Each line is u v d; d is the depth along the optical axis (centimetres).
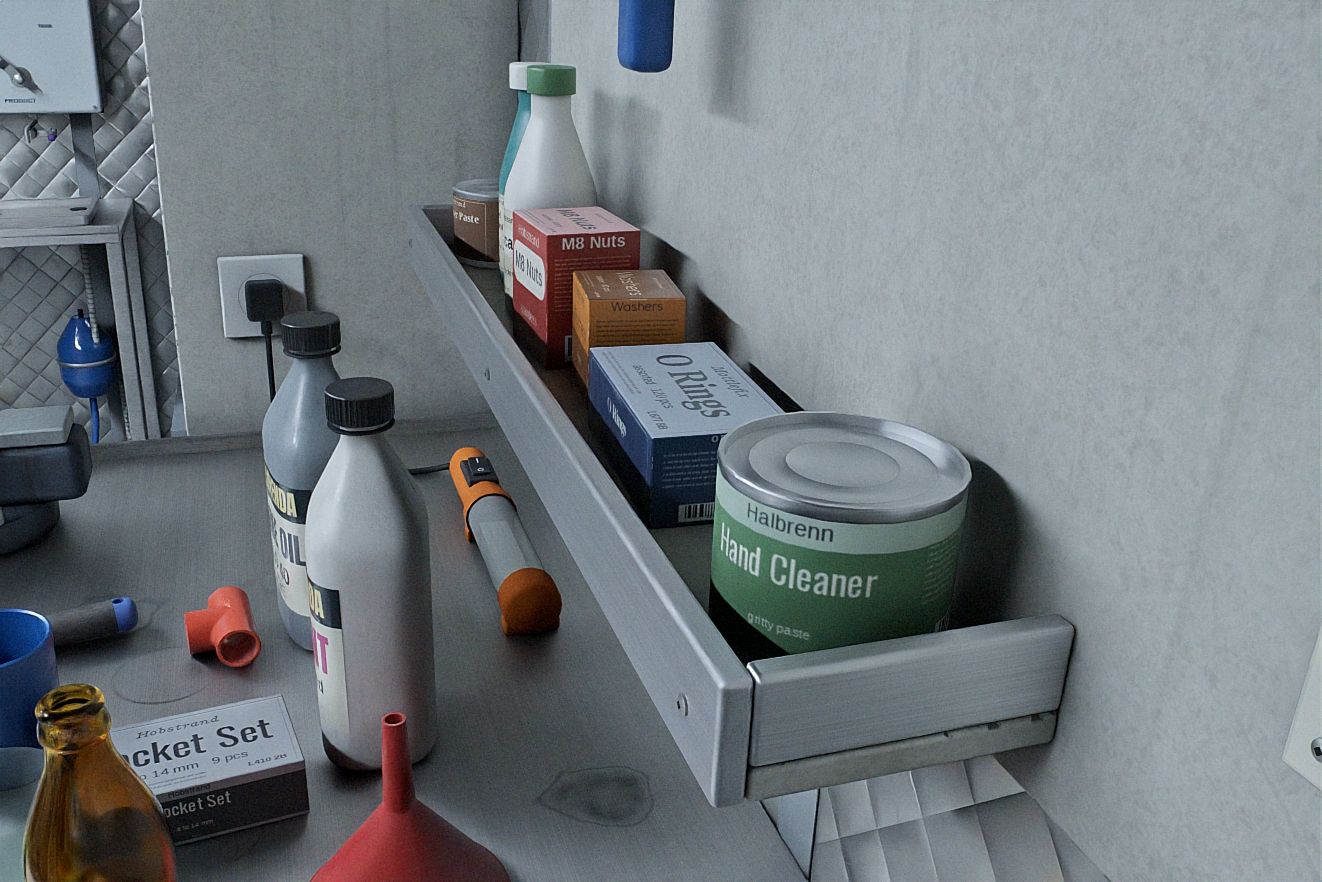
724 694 36.4
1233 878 34.1
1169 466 35.4
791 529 39.7
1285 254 30.6
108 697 81.0
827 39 53.9
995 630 39.7
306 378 82.3
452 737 78.7
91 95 242.4
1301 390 30.5
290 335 81.5
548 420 56.2
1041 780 43.0
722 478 42.1
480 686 84.3
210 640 85.3
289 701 81.6
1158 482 35.9
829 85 54.1
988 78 42.4
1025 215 41.1
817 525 39.3
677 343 66.6
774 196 60.9
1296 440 30.8
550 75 77.3
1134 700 37.8
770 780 38.3
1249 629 32.9
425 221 95.6
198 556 100.2
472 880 62.4
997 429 43.8
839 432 46.1
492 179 101.0
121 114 256.3
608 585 47.9
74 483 101.3
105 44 250.2
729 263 67.6
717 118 67.4
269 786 69.1
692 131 71.4
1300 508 30.8
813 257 57.2
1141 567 37.0
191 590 94.9
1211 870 35.0
